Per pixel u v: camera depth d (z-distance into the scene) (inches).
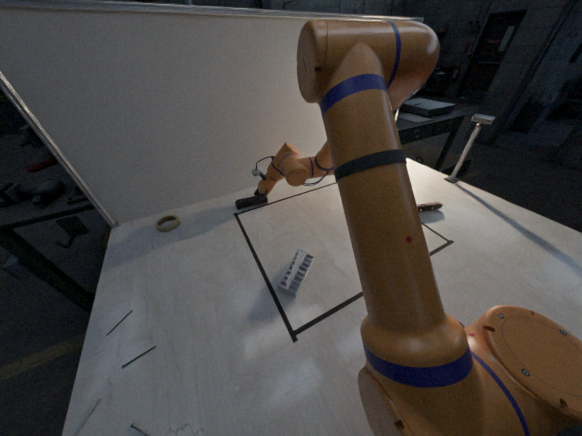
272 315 26.26
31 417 41.37
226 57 34.48
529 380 11.76
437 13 270.02
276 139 46.88
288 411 19.32
